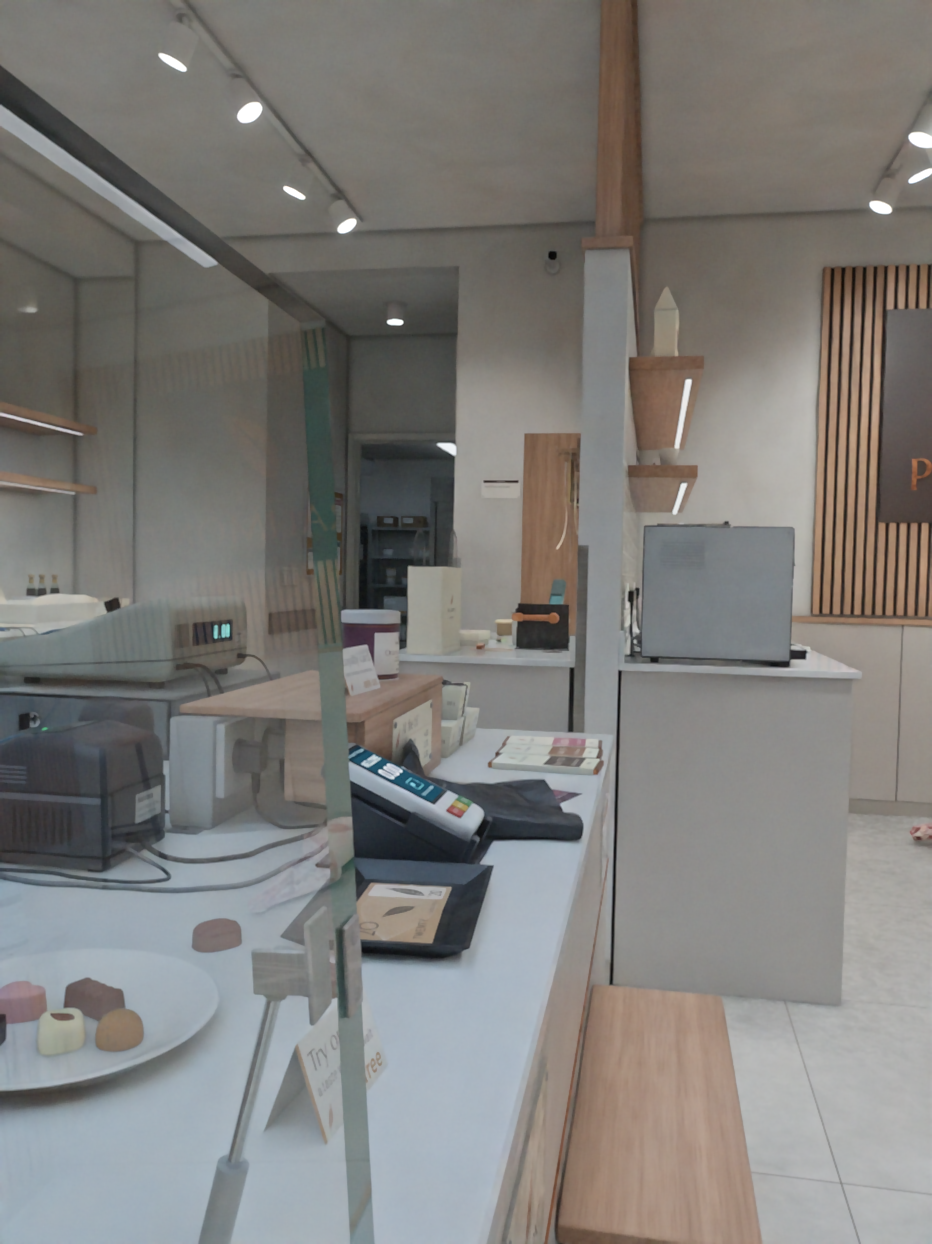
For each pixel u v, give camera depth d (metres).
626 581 3.301
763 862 2.787
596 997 1.299
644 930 2.854
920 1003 2.787
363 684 1.250
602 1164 0.930
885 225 4.960
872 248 4.975
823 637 5.073
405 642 14.073
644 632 2.851
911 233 4.940
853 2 3.199
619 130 2.785
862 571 5.031
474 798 1.068
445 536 8.326
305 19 3.362
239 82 3.658
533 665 2.915
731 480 5.140
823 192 4.764
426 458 14.279
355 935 0.352
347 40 3.489
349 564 7.051
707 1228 0.841
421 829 0.948
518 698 2.936
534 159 4.454
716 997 1.307
